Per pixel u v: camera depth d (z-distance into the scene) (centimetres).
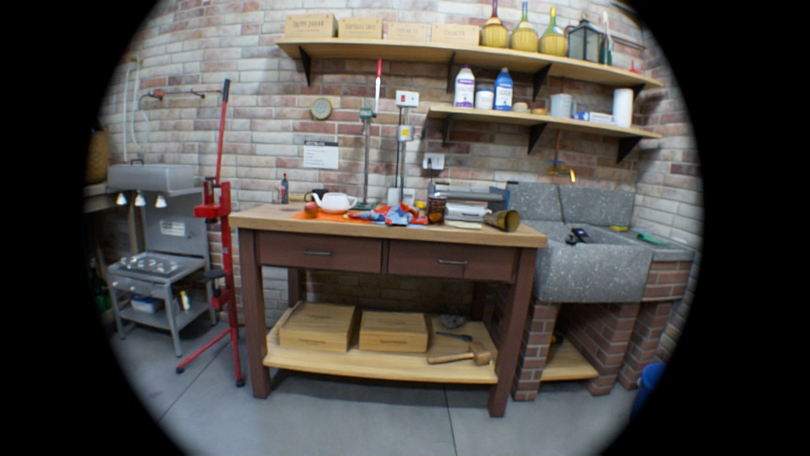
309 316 144.3
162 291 134.9
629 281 112.0
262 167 165.5
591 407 124.2
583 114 137.9
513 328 113.7
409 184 164.5
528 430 114.4
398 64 153.1
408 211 115.8
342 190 166.4
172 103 159.6
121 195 138.2
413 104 133.8
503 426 117.4
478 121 156.2
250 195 168.4
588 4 142.8
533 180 162.0
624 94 136.6
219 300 139.3
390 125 159.3
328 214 119.7
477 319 167.9
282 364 121.1
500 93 140.7
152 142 164.4
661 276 112.3
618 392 131.6
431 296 176.3
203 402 116.0
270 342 134.9
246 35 152.2
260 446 99.8
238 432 104.3
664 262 111.2
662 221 137.4
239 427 106.9
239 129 161.6
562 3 143.4
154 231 167.1
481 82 153.4
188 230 166.1
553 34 130.6
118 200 137.1
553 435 110.3
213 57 154.5
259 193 168.0
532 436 111.0
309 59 150.9
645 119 150.8
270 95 158.1
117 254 179.1
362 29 131.6
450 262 105.5
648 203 148.9
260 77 156.1
